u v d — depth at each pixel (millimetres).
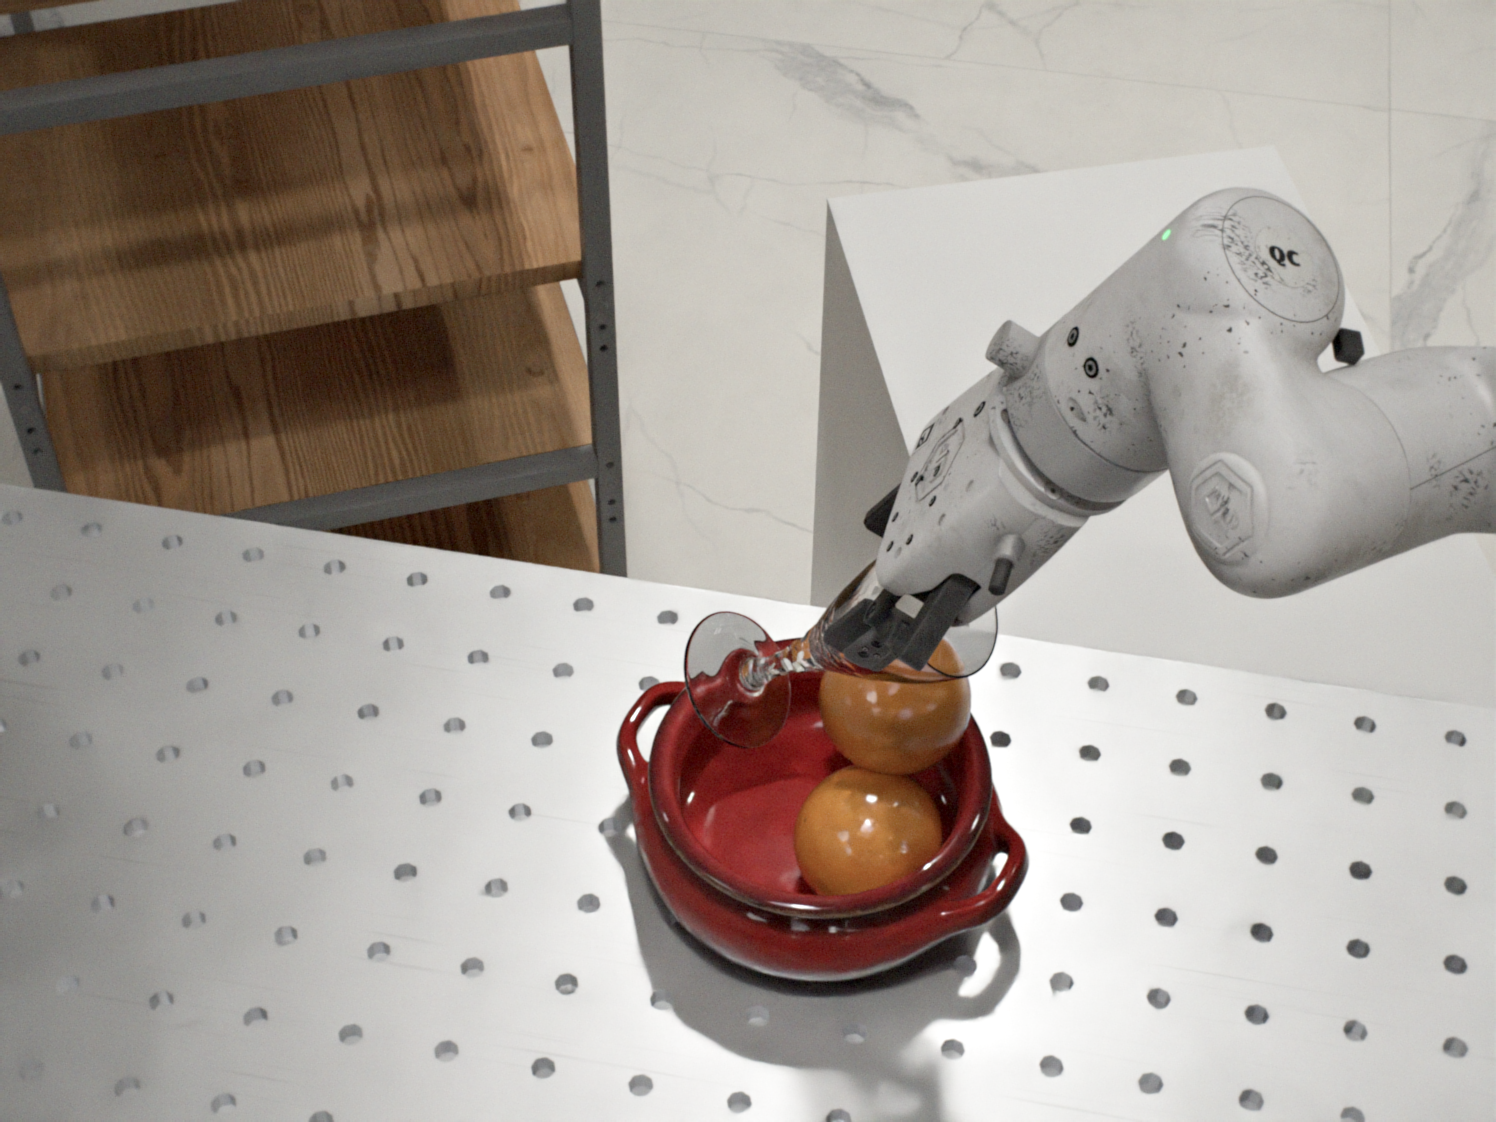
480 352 2270
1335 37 3017
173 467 2170
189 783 1344
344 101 2161
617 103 2915
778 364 2629
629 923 1289
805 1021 1252
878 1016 1254
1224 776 1356
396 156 2113
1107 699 1391
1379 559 903
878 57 2980
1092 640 1653
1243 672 1405
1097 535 1716
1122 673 1403
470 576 1445
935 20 3029
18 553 1452
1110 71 2967
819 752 1354
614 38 2997
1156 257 907
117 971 1266
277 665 1399
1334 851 1325
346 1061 1233
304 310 1990
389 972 1268
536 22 1813
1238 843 1327
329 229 2050
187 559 1451
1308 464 860
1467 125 2909
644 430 2562
